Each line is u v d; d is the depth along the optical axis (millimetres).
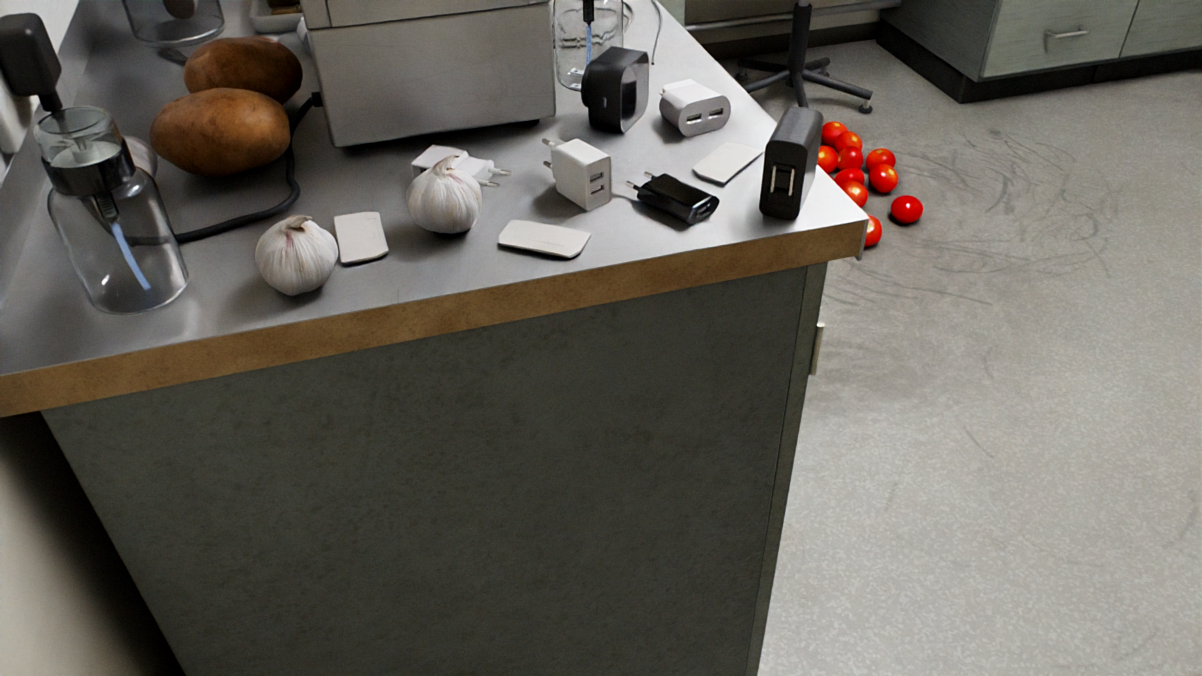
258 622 731
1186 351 1856
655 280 630
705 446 757
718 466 778
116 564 728
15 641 538
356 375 611
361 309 576
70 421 570
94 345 552
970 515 1539
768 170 631
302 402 612
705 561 857
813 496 1575
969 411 1730
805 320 705
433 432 662
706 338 683
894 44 2999
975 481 1596
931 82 2847
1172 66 2883
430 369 626
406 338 599
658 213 659
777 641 1361
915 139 2569
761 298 674
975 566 1459
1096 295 2004
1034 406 1739
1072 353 1855
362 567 727
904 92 2803
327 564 714
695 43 900
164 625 703
